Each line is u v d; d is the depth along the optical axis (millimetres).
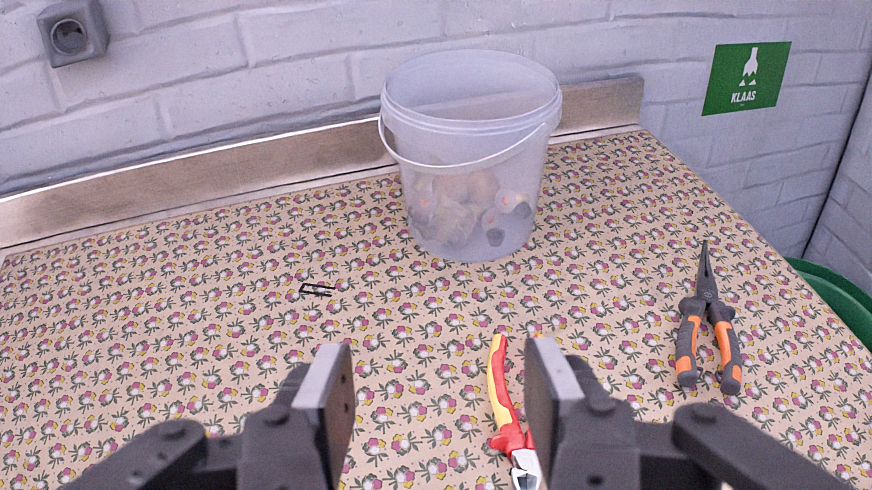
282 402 121
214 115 753
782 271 642
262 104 764
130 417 522
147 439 95
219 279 673
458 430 509
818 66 993
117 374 563
